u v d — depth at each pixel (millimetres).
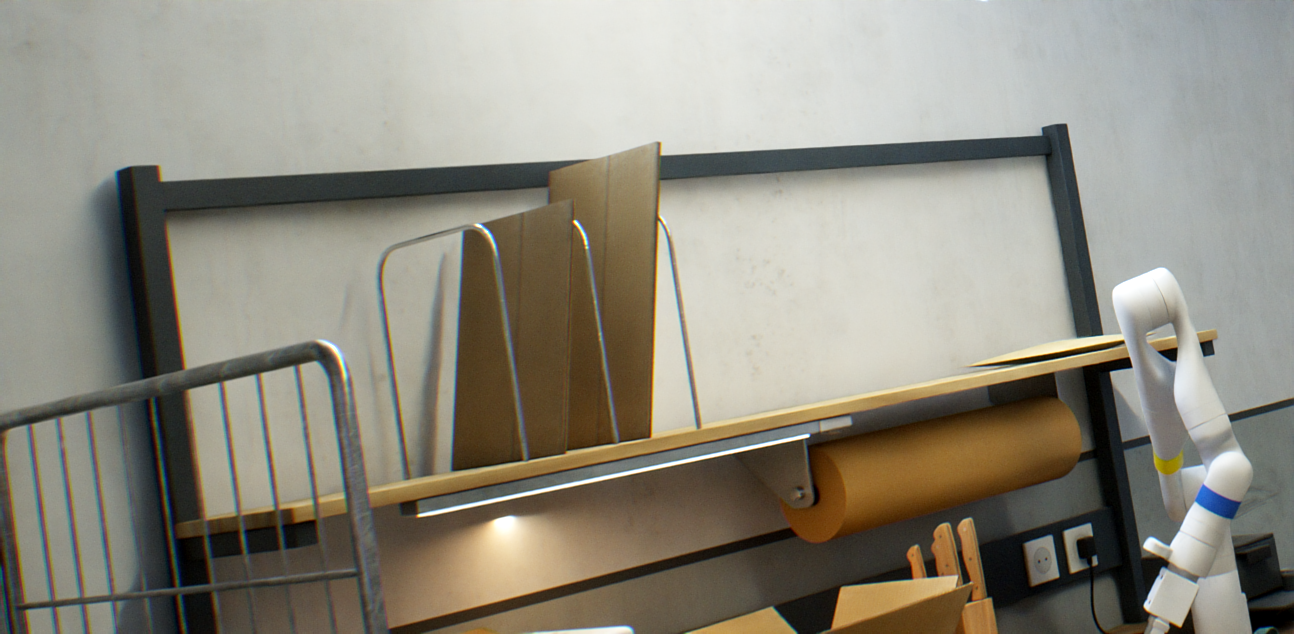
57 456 2481
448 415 2950
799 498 3228
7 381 2449
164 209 2625
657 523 3218
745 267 3475
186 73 2721
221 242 2716
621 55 3345
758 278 3494
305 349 1981
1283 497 4648
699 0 3508
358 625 2767
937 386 3325
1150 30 4584
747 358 3438
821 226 3640
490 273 2918
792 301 3548
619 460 2790
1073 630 3974
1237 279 4670
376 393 2862
